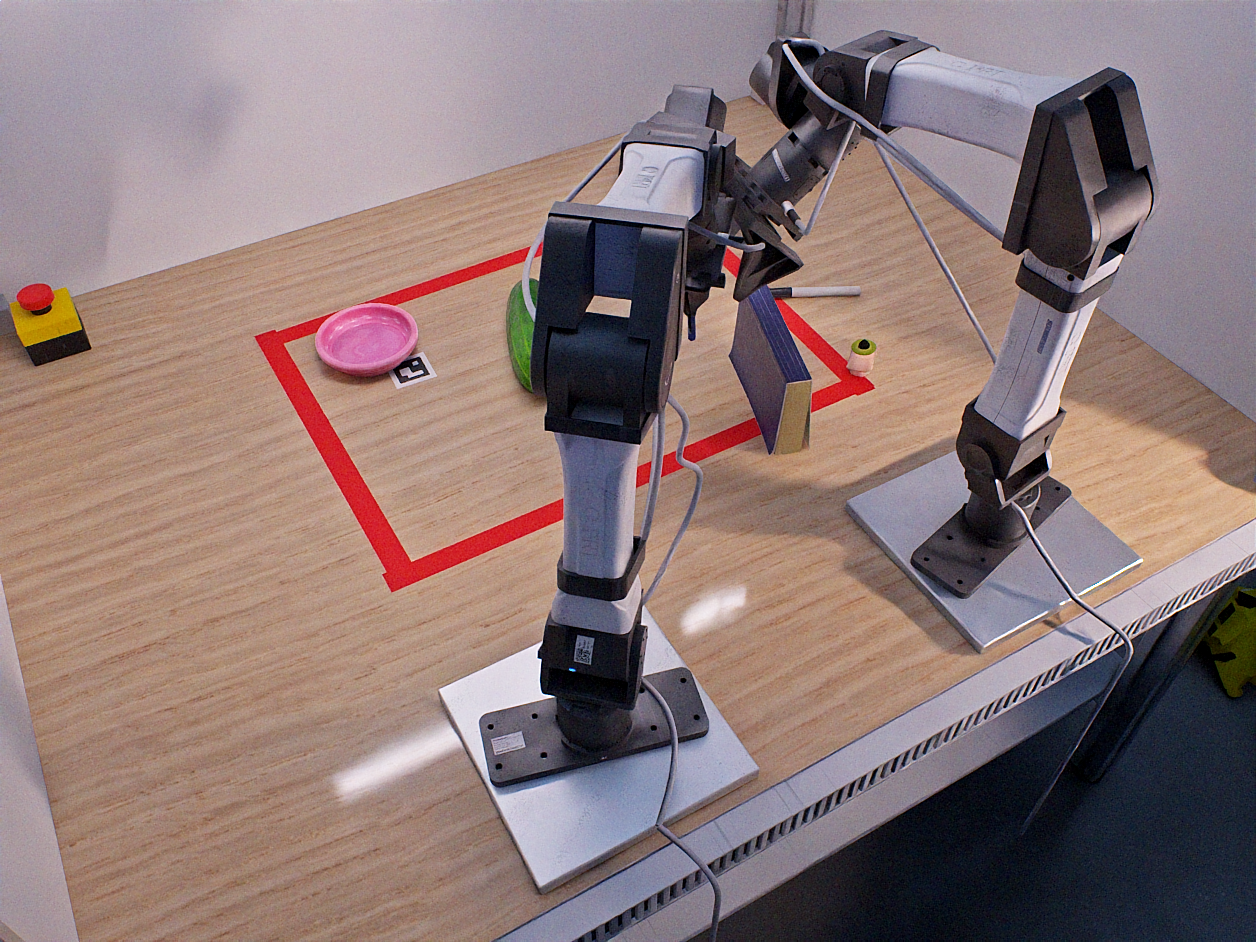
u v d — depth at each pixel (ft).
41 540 3.748
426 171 5.140
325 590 3.594
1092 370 4.310
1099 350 4.392
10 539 3.752
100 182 4.415
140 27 4.114
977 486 3.447
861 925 5.117
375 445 4.051
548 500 3.859
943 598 3.495
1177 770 5.646
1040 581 3.539
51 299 4.284
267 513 3.825
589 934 2.873
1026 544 3.645
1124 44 3.996
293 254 4.872
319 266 4.810
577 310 2.339
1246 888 5.224
